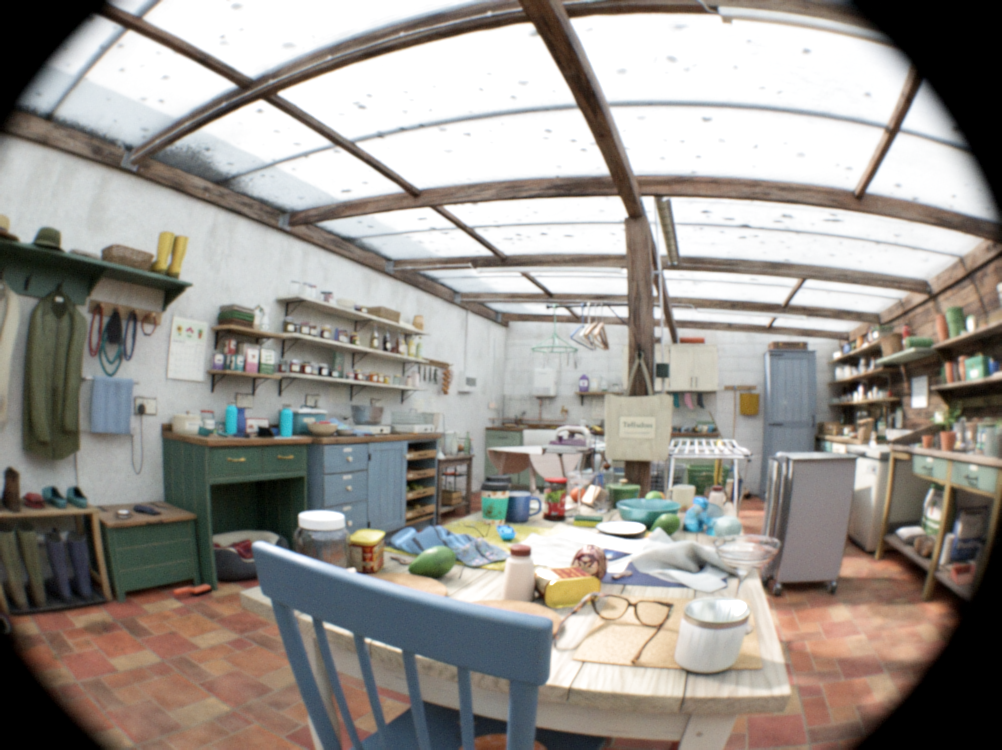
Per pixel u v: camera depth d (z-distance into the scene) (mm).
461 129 2075
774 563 2451
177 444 2417
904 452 2316
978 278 1805
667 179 2268
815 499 2270
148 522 1963
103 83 1319
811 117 1391
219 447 2377
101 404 2033
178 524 2185
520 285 5217
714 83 1394
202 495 2295
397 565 1017
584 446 2677
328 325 3741
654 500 1510
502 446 6686
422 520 4232
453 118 1974
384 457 3708
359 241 4019
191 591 2073
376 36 1313
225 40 1263
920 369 2937
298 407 3622
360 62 1385
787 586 2394
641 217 2280
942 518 1613
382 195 2963
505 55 1462
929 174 1363
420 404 5255
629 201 2124
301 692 564
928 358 2767
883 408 3826
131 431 2272
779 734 972
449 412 5855
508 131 2060
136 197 2206
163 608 1839
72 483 1887
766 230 2698
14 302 1473
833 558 2162
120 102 1524
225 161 2383
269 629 1903
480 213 3201
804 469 2322
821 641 1569
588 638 649
